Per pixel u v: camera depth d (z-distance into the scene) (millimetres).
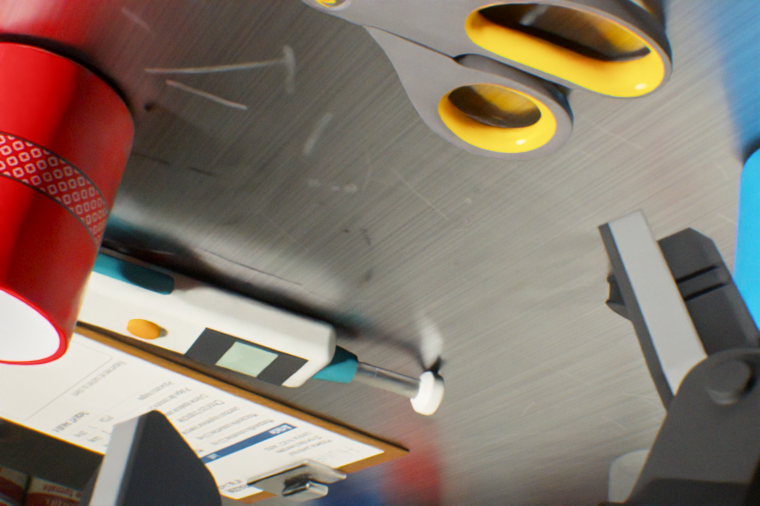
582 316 489
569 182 396
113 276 486
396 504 800
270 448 711
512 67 332
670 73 313
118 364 617
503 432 634
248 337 508
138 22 349
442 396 555
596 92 325
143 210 461
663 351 117
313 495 751
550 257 446
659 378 115
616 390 557
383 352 555
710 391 104
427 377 559
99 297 491
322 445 689
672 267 135
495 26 315
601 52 331
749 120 348
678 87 339
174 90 381
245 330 507
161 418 163
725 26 311
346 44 346
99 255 487
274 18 339
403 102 369
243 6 336
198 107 388
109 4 343
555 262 449
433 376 558
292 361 521
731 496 94
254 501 842
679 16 310
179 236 477
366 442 674
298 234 460
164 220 466
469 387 580
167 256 496
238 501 862
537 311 491
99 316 510
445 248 452
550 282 465
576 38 327
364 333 538
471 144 362
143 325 502
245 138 402
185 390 638
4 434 805
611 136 368
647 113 353
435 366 562
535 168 392
